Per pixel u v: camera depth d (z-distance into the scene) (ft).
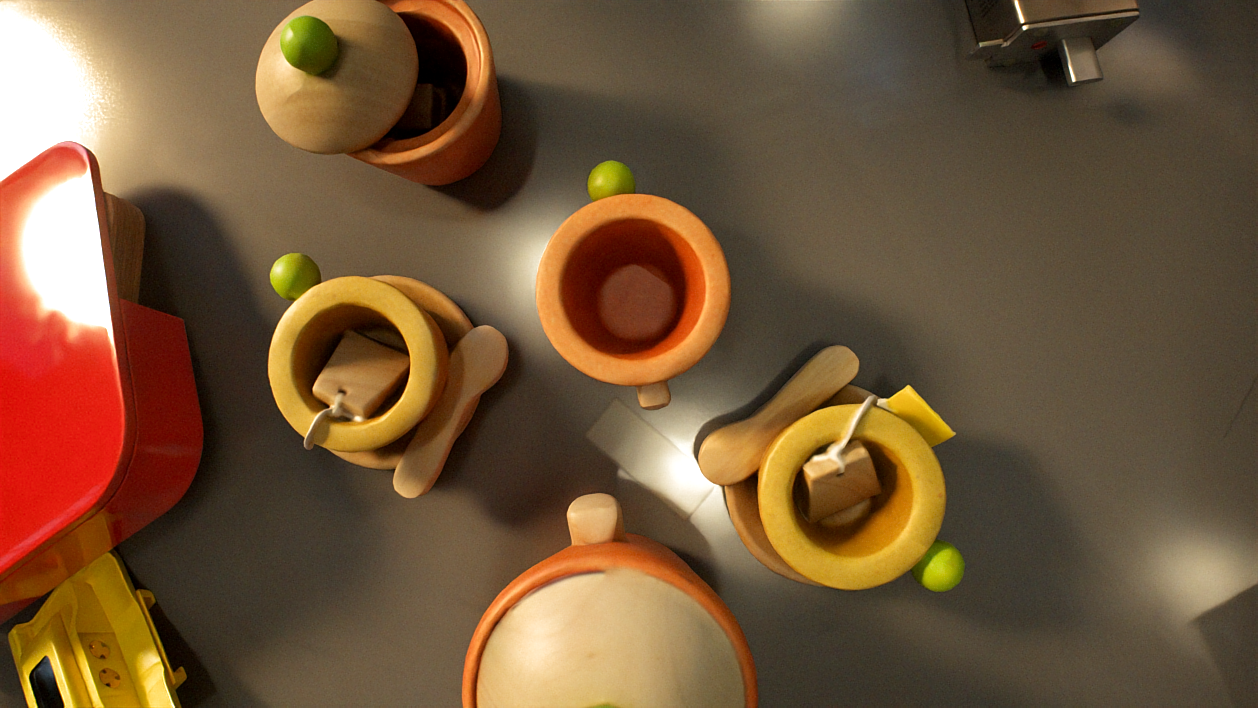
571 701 0.482
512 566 0.768
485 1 0.793
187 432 0.739
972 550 0.733
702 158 0.769
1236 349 0.718
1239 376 0.716
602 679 0.483
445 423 0.717
